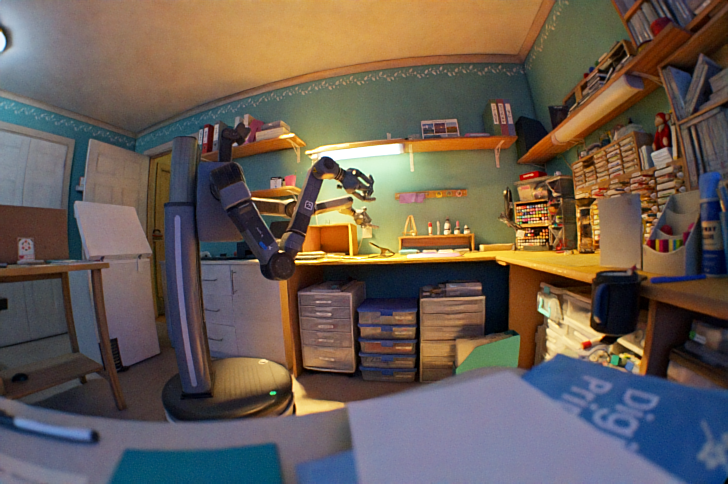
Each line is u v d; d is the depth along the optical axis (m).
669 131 0.514
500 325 1.884
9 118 1.097
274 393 0.959
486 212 1.917
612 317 0.321
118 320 1.449
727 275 0.207
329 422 0.178
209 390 0.906
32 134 1.400
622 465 0.067
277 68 2.051
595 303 0.333
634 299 0.302
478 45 1.742
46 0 0.543
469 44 1.745
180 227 0.884
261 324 1.715
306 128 2.235
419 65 2.018
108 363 0.961
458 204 1.964
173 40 1.430
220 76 2.028
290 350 1.756
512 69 1.843
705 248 0.255
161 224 3.334
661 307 0.297
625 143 0.762
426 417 0.157
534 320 1.319
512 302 1.351
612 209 0.519
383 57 1.989
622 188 0.820
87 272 1.256
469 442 0.125
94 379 1.171
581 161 1.126
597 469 0.073
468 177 1.946
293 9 1.390
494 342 1.240
